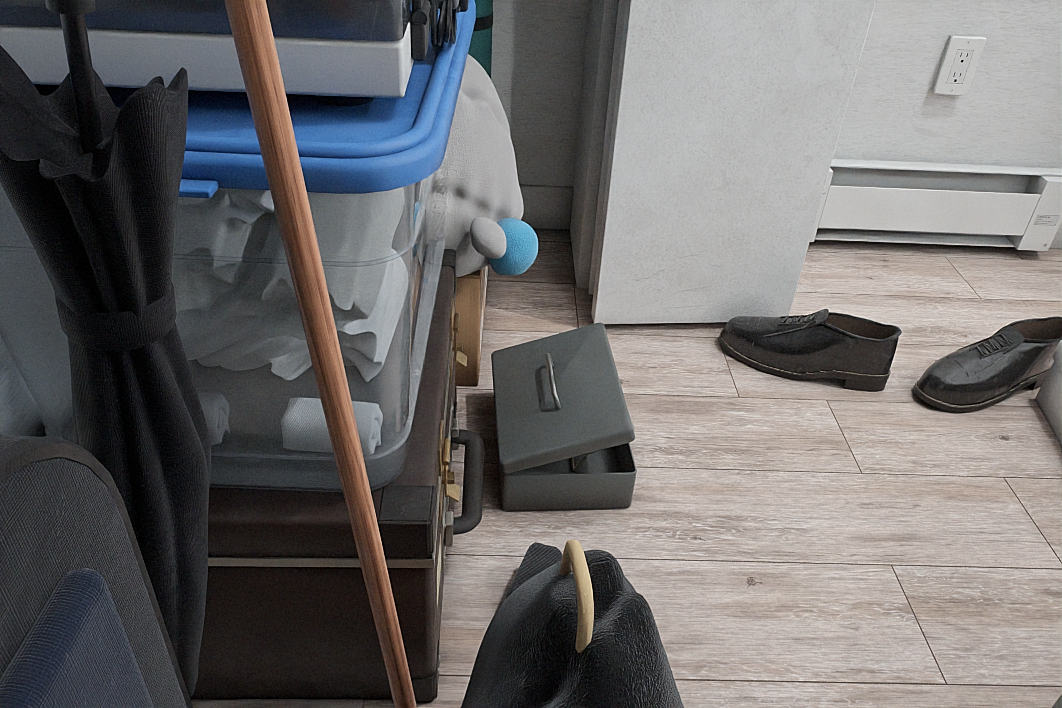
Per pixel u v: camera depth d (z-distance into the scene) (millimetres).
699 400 1389
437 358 964
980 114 1743
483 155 1187
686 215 1418
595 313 1518
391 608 718
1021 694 967
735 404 1385
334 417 585
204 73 587
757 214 1430
